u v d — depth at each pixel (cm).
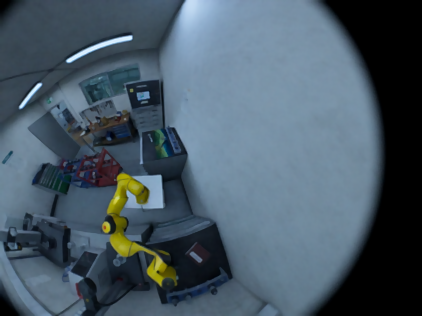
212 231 49.1
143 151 111.1
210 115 48.2
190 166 107.1
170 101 133.8
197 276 23.8
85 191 152.1
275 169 15.2
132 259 40.7
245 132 26.8
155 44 90.0
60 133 161.4
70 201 125.1
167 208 143.1
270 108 13.5
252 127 22.8
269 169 17.6
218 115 41.1
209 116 49.5
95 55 67.8
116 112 221.8
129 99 162.3
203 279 20.9
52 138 128.8
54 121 130.5
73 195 138.0
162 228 80.2
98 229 74.8
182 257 37.2
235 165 35.9
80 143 289.0
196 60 37.7
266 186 18.5
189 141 95.0
